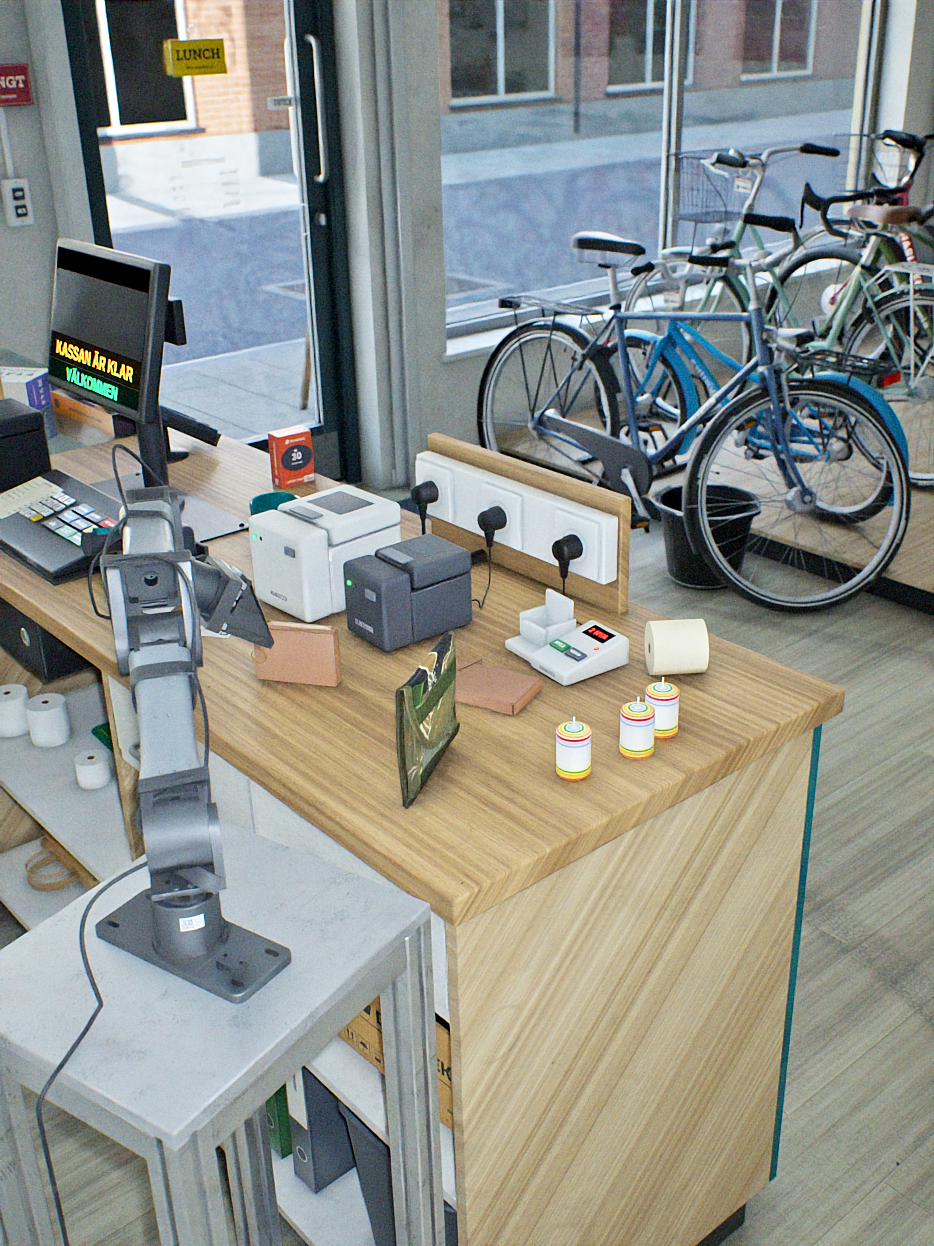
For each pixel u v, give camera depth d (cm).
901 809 310.6
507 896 136.9
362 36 452.8
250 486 245.4
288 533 186.2
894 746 336.5
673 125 588.3
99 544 193.3
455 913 132.4
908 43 654.4
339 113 471.3
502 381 544.6
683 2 567.6
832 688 169.9
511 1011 145.7
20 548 214.9
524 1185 158.5
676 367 477.6
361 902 129.6
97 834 234.3
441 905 133.5
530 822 143.8
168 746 125.5
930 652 383.4
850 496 473.4
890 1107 228.2
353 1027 178.5
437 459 209.7
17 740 265.0
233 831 141.2
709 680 172.5
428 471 209.7
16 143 388.9
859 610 410.3
